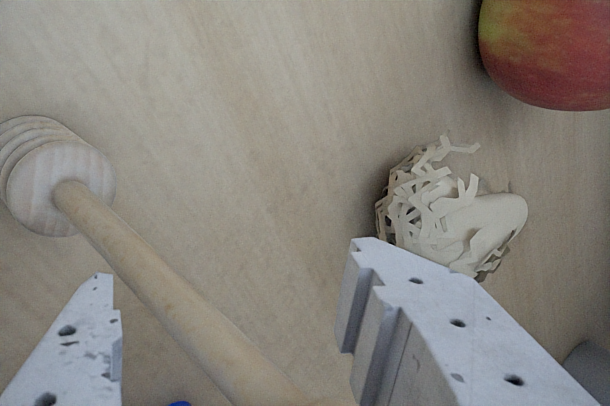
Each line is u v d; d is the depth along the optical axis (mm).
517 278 317
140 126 140
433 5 195
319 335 217
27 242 132
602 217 367
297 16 160
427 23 196
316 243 198
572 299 383
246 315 187
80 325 60
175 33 138
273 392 56
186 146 150
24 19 117
